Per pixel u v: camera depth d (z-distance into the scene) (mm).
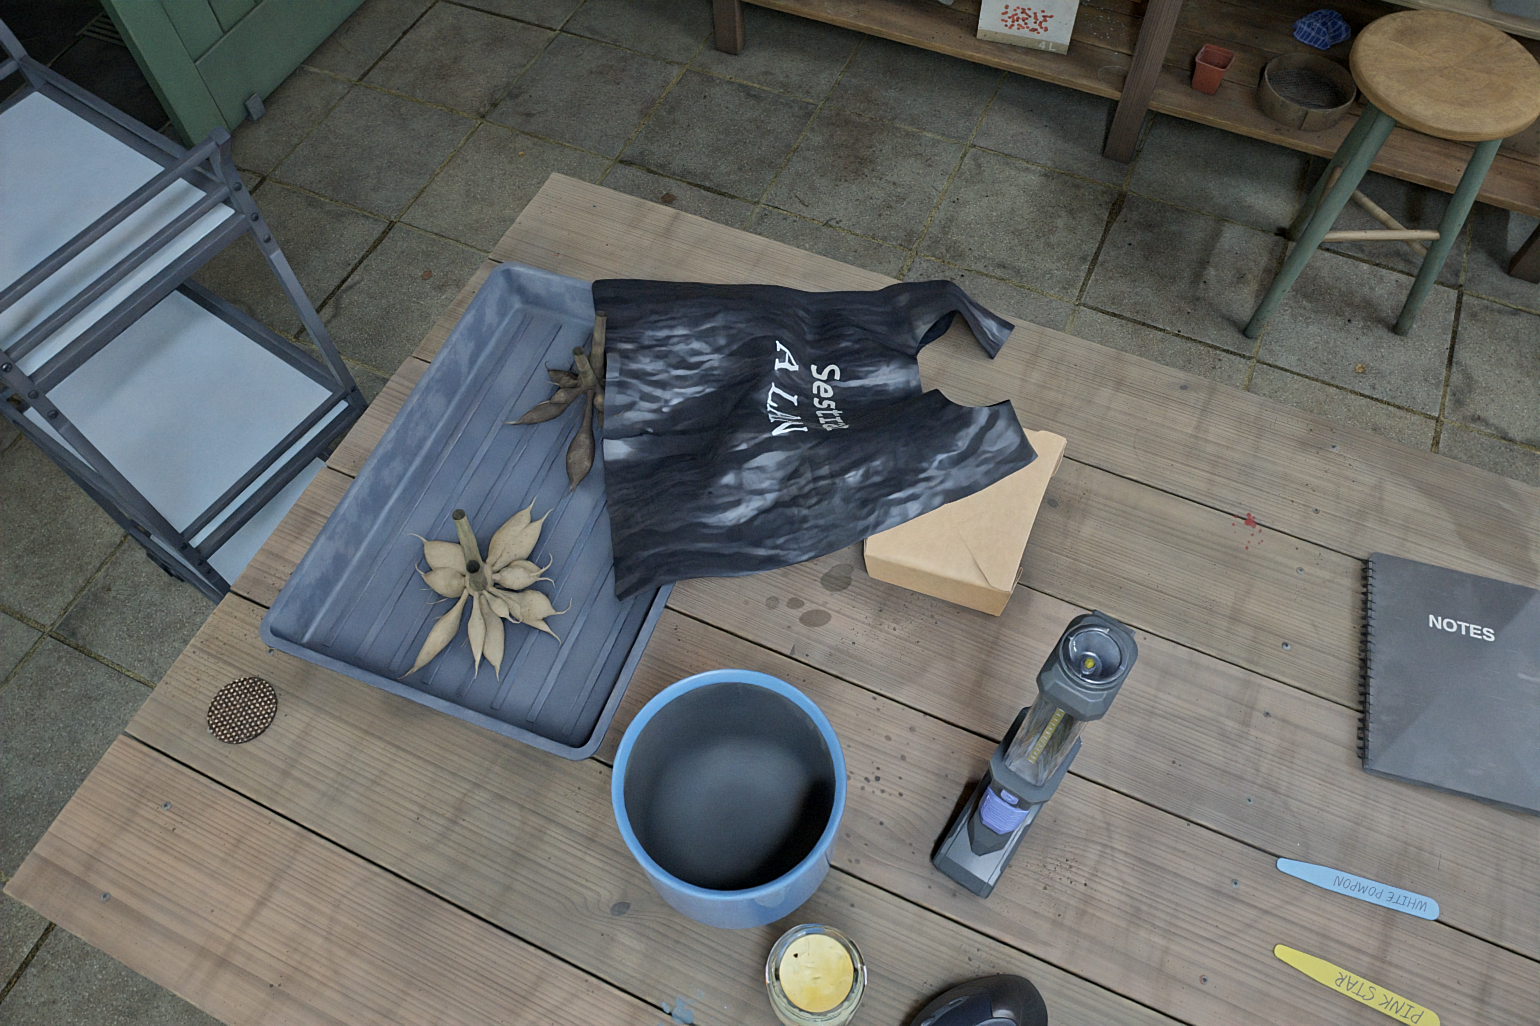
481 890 858
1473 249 2249
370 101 2557
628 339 1062
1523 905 833
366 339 2186
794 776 876
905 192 2363
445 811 891
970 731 920
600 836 878
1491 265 2226
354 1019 811
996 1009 751
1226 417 1074
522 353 1130
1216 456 1051
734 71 2582
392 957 834
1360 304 2178
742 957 829
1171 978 814
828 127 2473
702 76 2576
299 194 2403
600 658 953
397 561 1008
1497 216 2297
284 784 904
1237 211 2316
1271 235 2279
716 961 828
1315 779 888
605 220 1229
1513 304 2173
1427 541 998
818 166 2409
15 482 2027
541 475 1051
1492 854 853
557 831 880
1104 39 2352
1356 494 1026
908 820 879
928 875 857
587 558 1006
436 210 2366
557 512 1029
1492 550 992
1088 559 997
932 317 1104
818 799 858
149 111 2555
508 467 1056
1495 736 890
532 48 2643
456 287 2251
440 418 1084
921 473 936
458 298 1175
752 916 754
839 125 2476
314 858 873
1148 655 947
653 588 988
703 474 1002
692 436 1050
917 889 852
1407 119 1663
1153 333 2150
